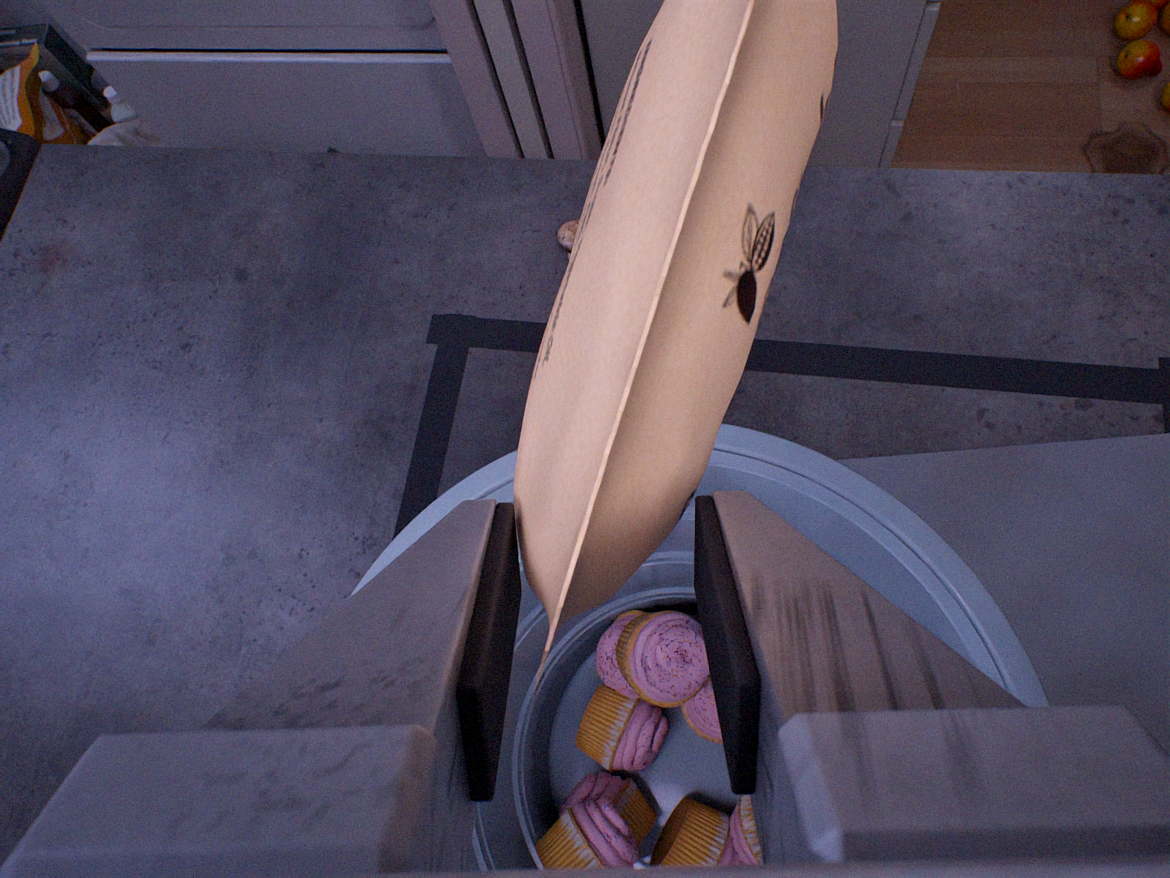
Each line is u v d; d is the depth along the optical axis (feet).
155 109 5.216
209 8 4.401
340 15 4.324
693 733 2.077
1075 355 2.299
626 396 0.212
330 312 2.673
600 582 0.270
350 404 2.552
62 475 2.603
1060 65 5.492
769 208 0.279
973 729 0.173
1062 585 2.093
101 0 4.453
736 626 0.239
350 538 2.405
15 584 2.499
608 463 0.233
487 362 2.537
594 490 0.216
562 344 0.300
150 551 2.476
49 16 6.125
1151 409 2.223
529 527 0.294
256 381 2.624
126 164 2.999
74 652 2.401
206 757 0.175
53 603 2.462
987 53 5.600
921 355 2.358
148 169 2.978
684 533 1.605
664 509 0.291
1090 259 2.387
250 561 2.423
